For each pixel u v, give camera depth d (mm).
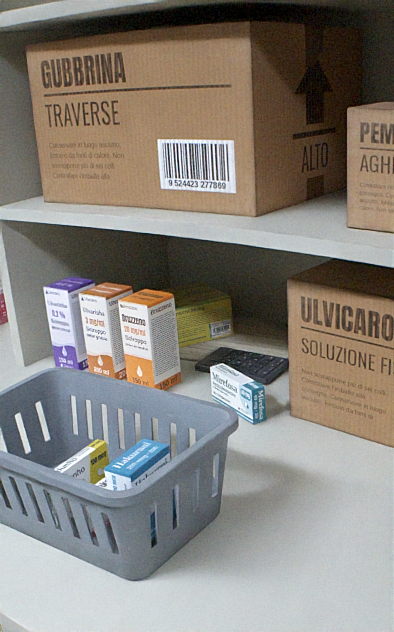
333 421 987
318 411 994
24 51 1008
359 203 805
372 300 866
